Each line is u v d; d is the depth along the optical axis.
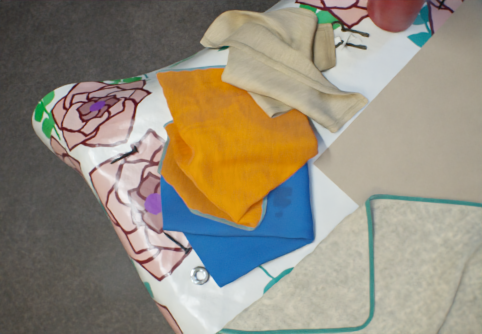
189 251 0.572
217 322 0.556
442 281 0.545
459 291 0.554
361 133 0.588
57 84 1.306
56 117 0.644
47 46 1.324
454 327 0.548
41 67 1.315
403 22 0.579
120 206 0.580
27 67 1.317
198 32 1.318
